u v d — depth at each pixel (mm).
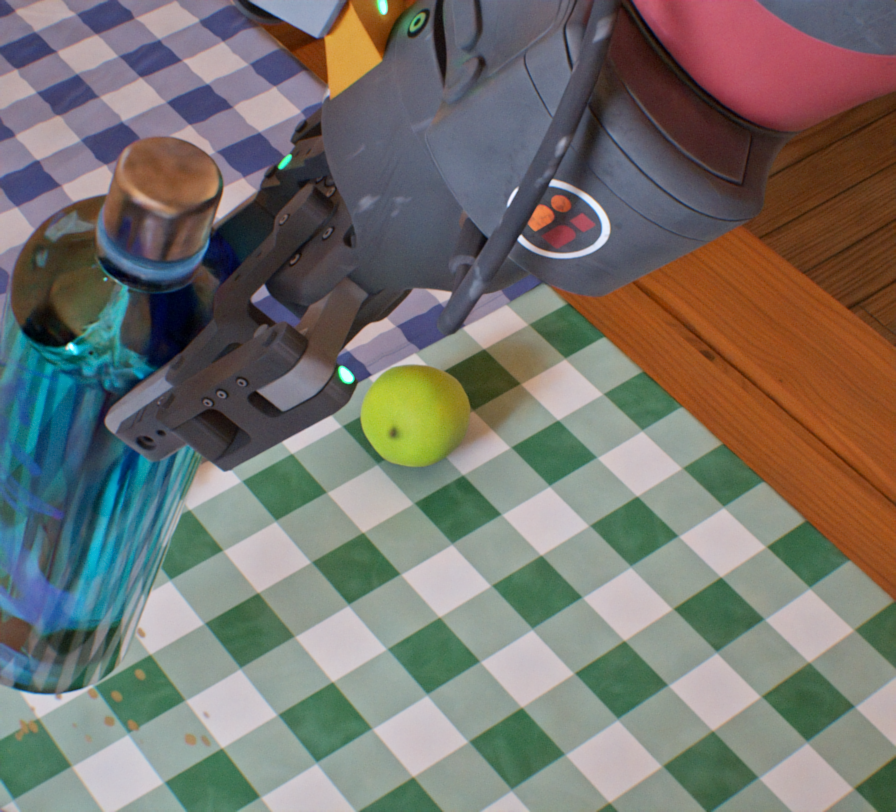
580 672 1063
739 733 1035
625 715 1043
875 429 1575
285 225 475
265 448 472
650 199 377
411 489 1154
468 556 1119
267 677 1058
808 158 2504
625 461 1171
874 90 384
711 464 1170
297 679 1058
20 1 1506
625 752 1026
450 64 411
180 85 1426
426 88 424
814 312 1671
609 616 1090
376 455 1173
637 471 1166
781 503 1149
